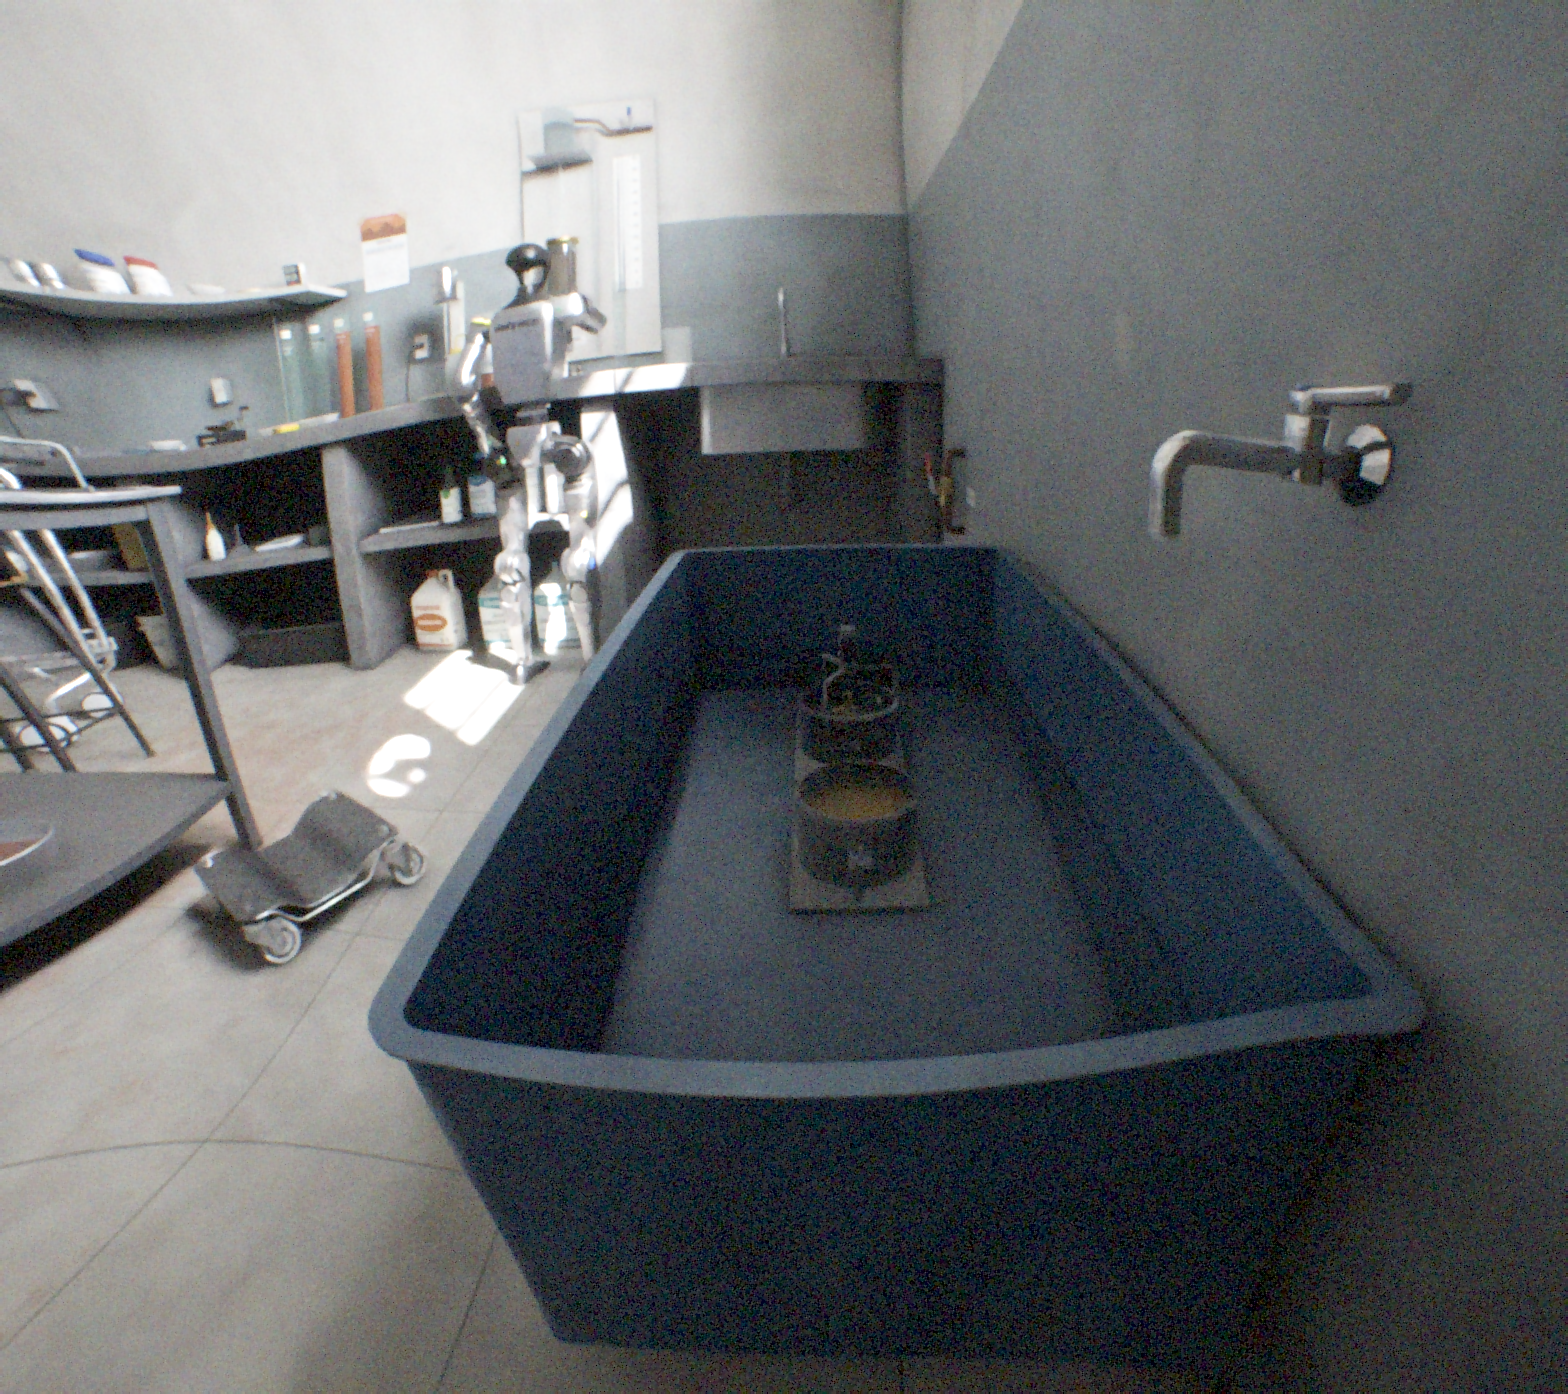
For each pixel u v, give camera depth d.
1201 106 0.559
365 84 2.247
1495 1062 0.338
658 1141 0.384
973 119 1.313
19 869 1.023
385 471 2.517
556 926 0.687
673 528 2.919
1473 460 0.338
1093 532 0.993
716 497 2.868
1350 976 0.378
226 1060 0.912
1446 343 0.352
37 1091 0.892
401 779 1.765
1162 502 0.424
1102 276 0.815
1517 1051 0.329
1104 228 0.778
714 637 1.521
